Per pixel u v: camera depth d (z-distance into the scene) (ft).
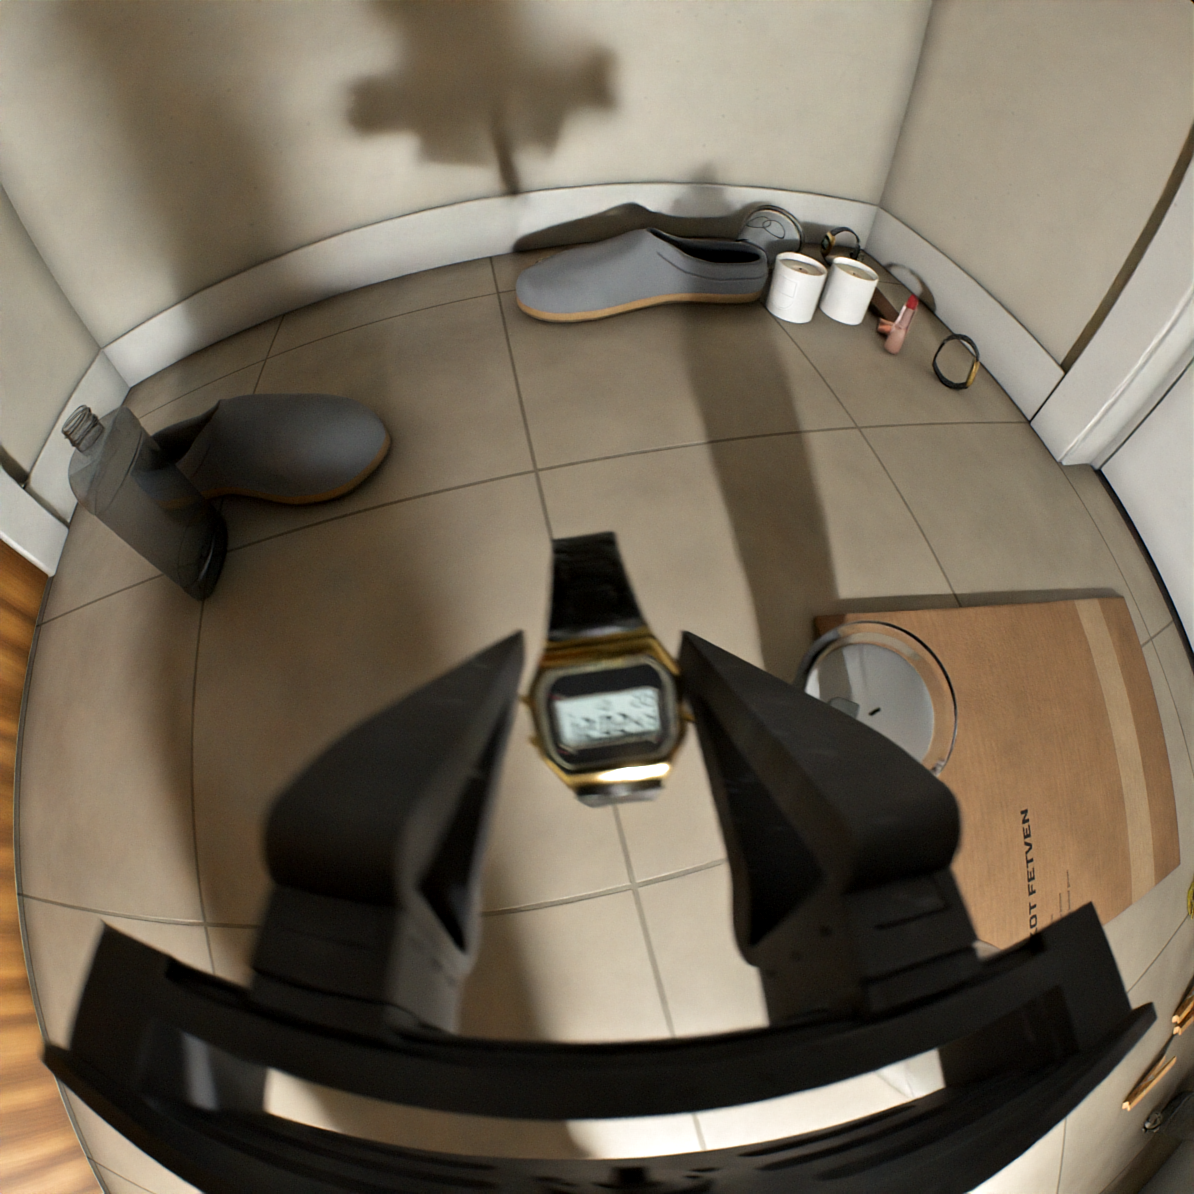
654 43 1.042
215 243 1.323
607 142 1.457
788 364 1.475
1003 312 1.351
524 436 1.319
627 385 1.409
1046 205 0.899
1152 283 0.627
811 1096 0.621
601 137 1.432
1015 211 1.053
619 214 1.765
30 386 0.996
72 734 0.932
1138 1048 0.426
